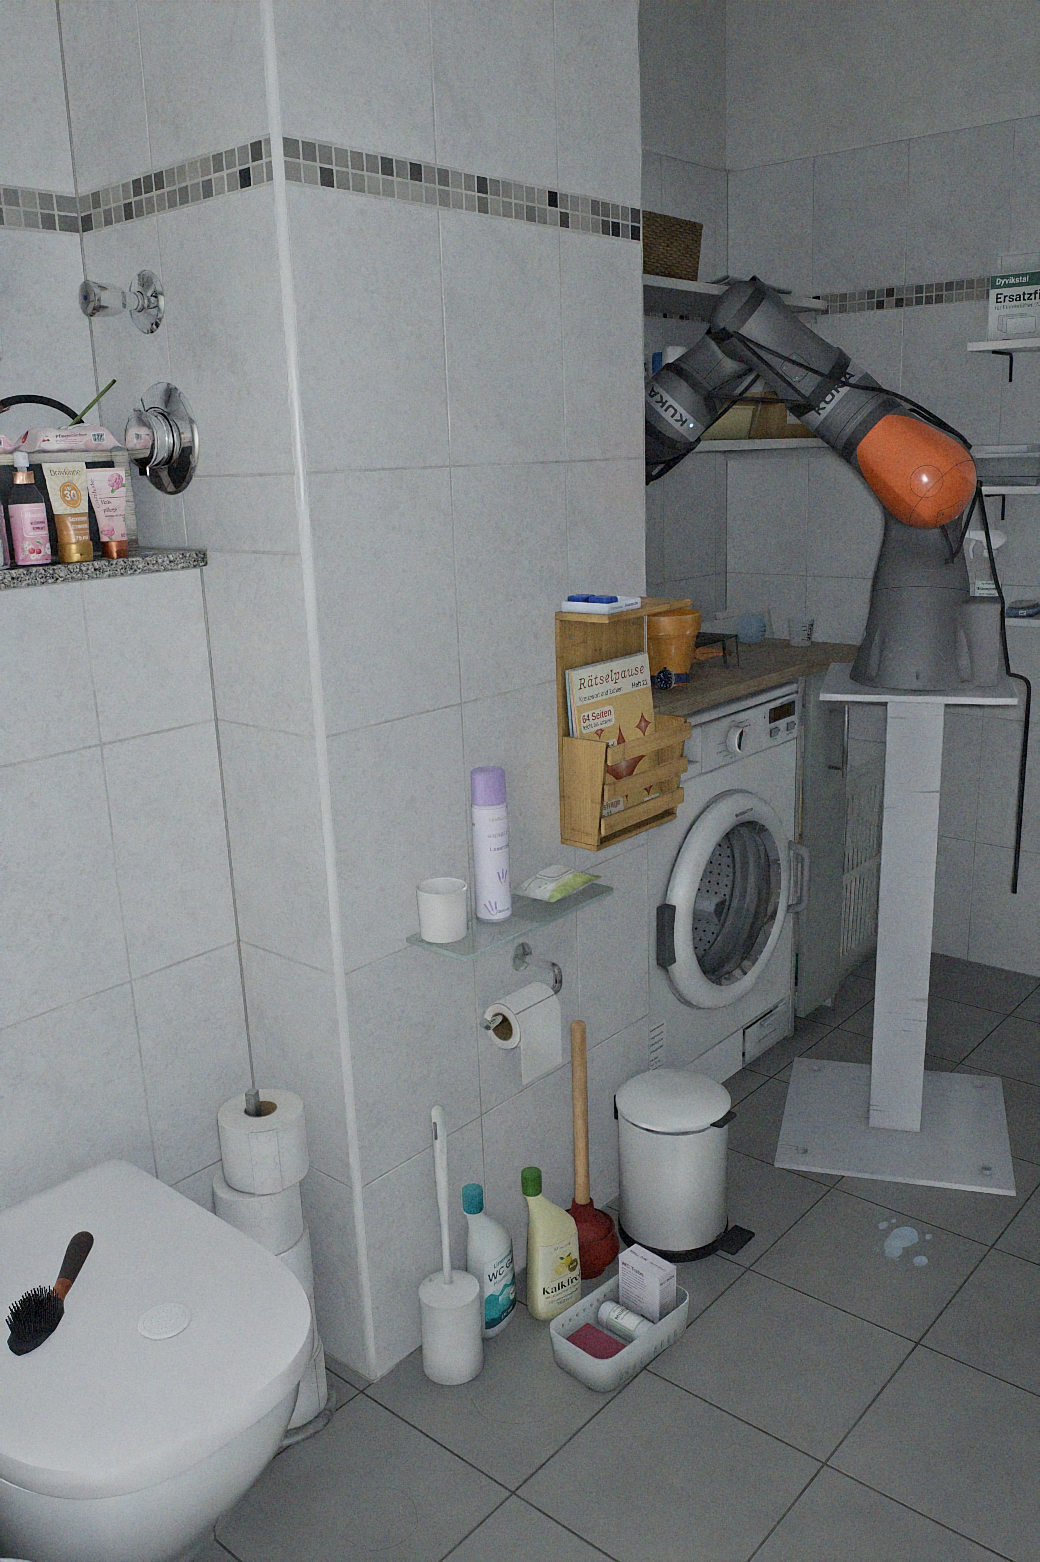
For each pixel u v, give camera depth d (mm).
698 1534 1571
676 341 3175
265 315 1490
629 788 1971
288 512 1542
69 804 1586
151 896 1701
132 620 1617
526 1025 1830
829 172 3063
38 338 1679
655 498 3203
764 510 3390
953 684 2167
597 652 2000
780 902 2664
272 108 1408
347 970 1694
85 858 1615
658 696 2303
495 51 1654
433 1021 1843
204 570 1683
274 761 1673
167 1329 1303
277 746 1661
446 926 1728
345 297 1524
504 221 1714
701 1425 1751
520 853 1942
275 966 1779
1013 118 2759
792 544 3358
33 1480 1137
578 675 1944
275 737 1660
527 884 1881
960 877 3250
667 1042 2473
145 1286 1378
